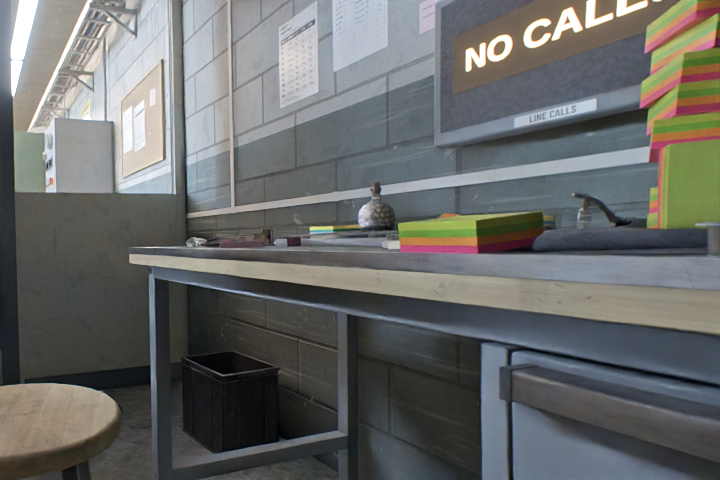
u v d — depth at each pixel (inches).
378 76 52.30
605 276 11.75
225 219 85.46
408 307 18.91
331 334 60.50
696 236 12.26
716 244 11.32
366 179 54.35
